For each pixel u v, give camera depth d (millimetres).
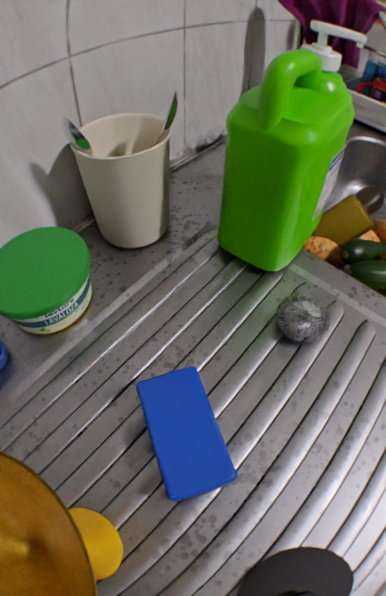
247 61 549
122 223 393
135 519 255
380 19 321
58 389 323
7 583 100
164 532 246
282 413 315
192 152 592
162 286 403
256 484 275
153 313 383
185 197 508
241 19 457
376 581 199
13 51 235
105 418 310
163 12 344
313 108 274
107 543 233
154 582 219
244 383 332
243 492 271
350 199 591
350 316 383
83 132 362
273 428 306
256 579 217
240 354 353
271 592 206
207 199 505
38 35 244
